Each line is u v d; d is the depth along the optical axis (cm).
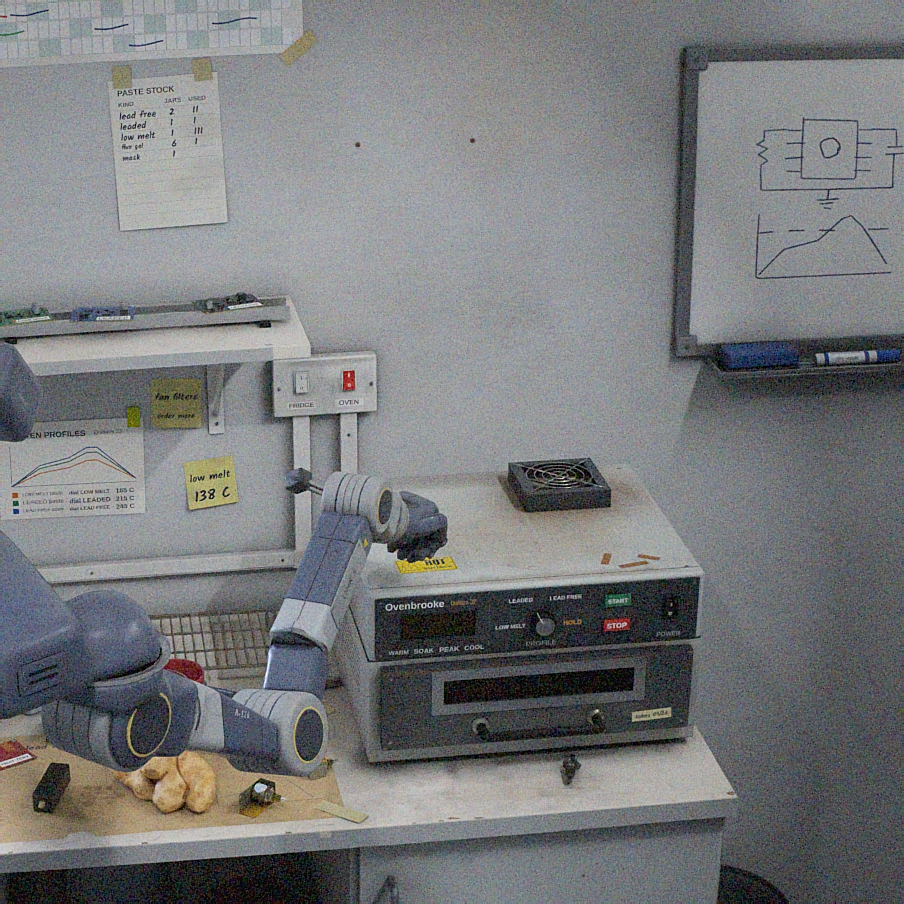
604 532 277.0
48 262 296.8
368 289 299.9
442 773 273.6
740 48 284.4
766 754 335.1
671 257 299.0
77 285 298.4
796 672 328.8
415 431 309.4
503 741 267.6
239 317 287.8
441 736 271.3
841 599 323.6
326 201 294.2
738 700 330.6
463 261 298.5
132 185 292.3
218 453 310.0
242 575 318.5
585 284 300.5
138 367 280.6
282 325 287.8
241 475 311.6
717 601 323.0
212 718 217.3
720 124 289.5
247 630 306.8
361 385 303.8
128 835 265.0
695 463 312.9
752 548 319.3
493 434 310.0
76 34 283.1
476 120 289.8
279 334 284.5
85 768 280.3
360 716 279.6
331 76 286.6
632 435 310.7
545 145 291.5
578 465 290.7
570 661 267.4
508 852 268.1
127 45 284.0
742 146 290.9
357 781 273.2
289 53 285.0
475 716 270.3
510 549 274.0
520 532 278.5
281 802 269.6
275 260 297.7
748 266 298.6
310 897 311.5
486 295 300.8
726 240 296.9
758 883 335.5
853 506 316.8
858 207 295.1
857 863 345.0
